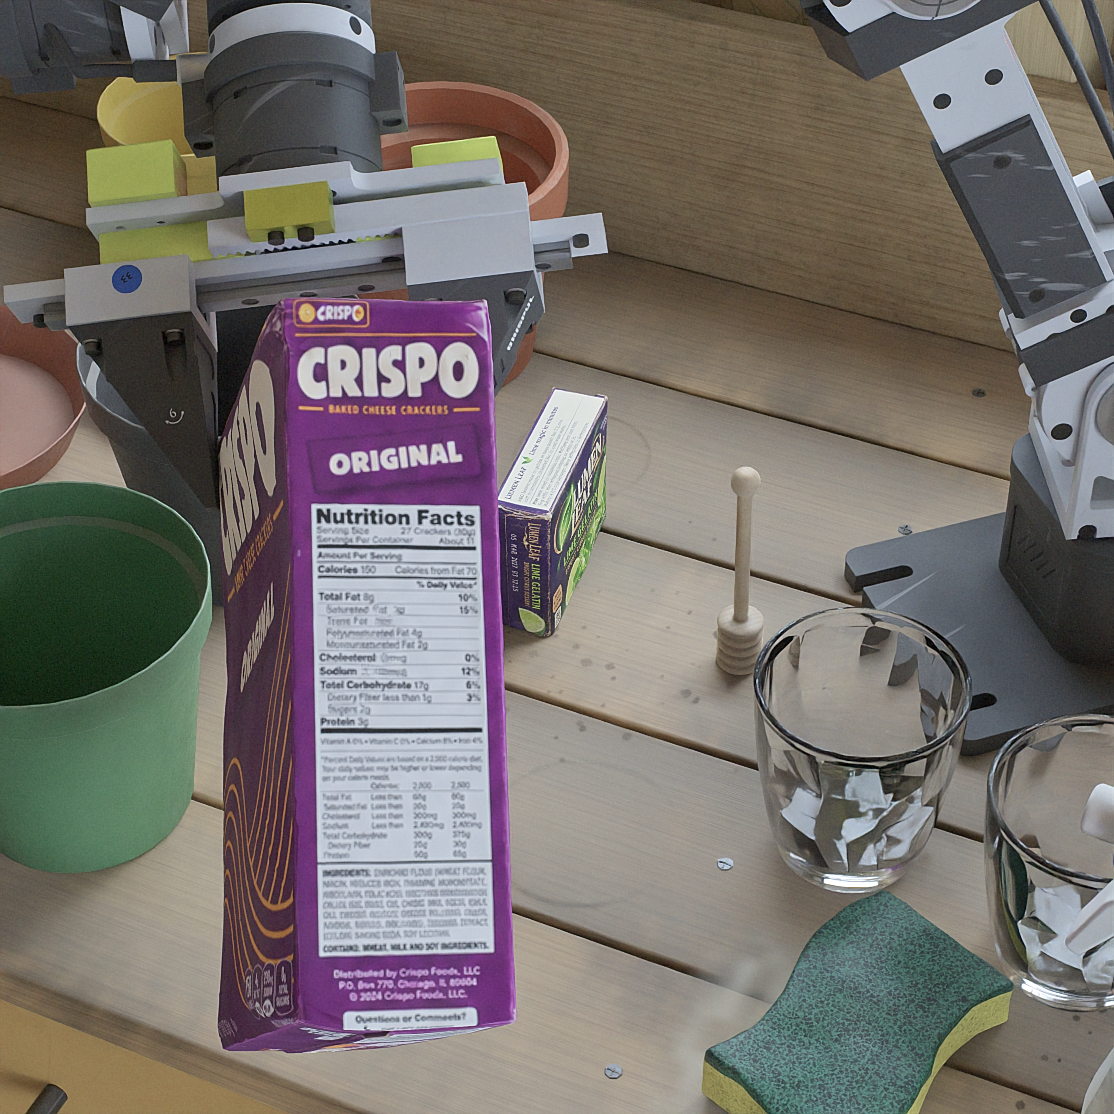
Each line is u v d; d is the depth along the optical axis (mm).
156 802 998
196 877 1007
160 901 998
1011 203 919
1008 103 896
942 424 1213
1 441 1213
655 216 1295
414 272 815
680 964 970
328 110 829
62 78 886
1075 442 1007
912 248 1238
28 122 1431
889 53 876
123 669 1058
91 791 967
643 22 1222
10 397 1238
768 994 959
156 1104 1019
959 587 1111
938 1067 924
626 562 1143
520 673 1090
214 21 856
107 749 952
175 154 835
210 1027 951
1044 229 928
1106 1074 798
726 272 1298
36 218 1358
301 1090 931
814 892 995
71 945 982
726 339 1267
